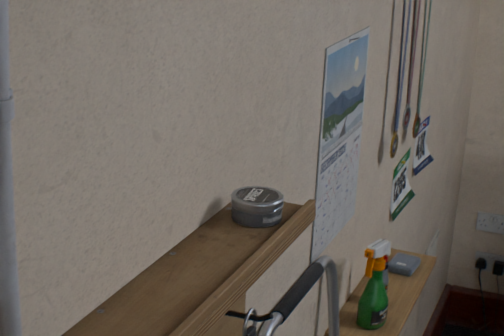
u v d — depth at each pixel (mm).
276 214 1160
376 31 1889
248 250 1086
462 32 3146
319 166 1623
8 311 739
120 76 895
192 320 885
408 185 2515
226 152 1199
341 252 1917
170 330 887
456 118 3337
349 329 1913
